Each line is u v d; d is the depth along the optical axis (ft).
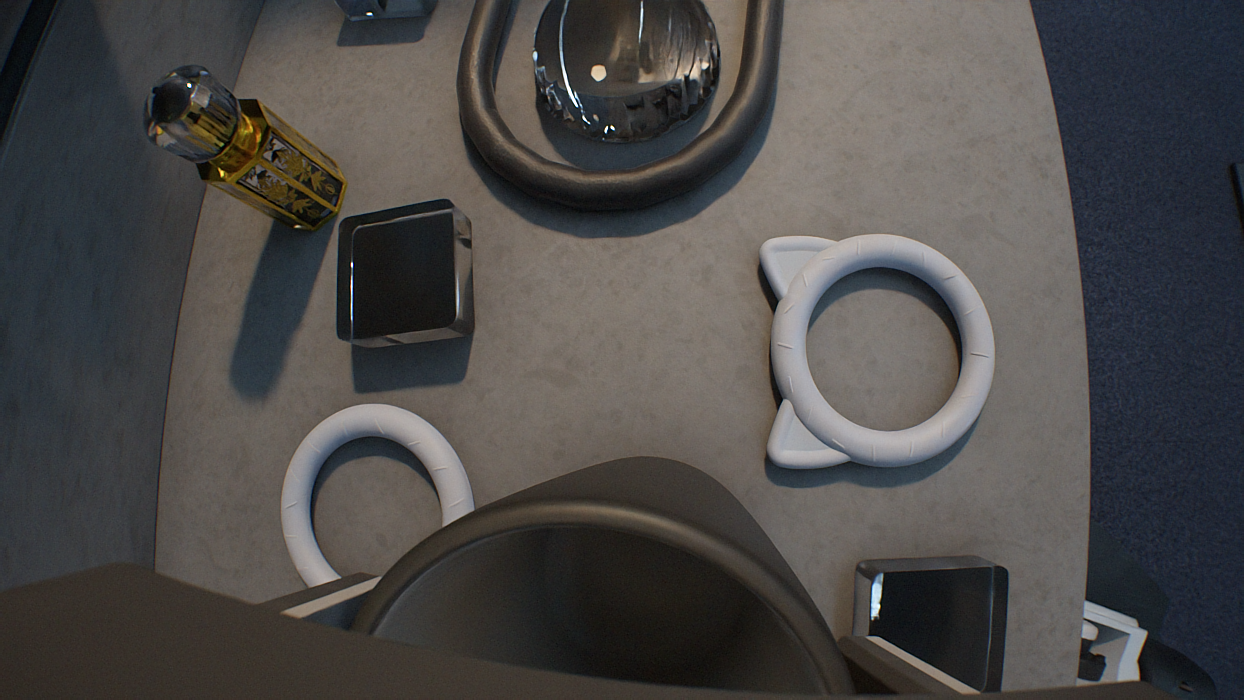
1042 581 0.585
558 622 0.583
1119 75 3.369
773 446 0.618
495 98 0.734
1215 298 3.031
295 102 0.798
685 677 0.532
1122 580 2.334
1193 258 3.094
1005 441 0.620
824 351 0.660
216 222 0.775
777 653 0.373
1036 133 0.682
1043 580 0.585
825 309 0.668
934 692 0.204
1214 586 2.710
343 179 0.747
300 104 0.796
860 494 0.627
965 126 0.692
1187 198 3.167
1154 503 2.865
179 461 0.712
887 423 0.638
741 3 0.754
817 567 0.617
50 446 0.532
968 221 0.670
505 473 0.668
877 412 0.641
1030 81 0.696
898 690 0.223
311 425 0.702
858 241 0.641
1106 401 3.013
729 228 0.696
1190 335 3.013
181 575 0.682
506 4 0.744
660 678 0.546
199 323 0.747
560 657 0.525
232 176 0.571
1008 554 0.596
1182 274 3.086
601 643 0.596
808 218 0.689
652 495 0.259
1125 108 3.322
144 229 0.674
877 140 0.699
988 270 0.657
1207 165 3.189
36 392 0.515
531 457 0.669
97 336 0.605
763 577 0.222
